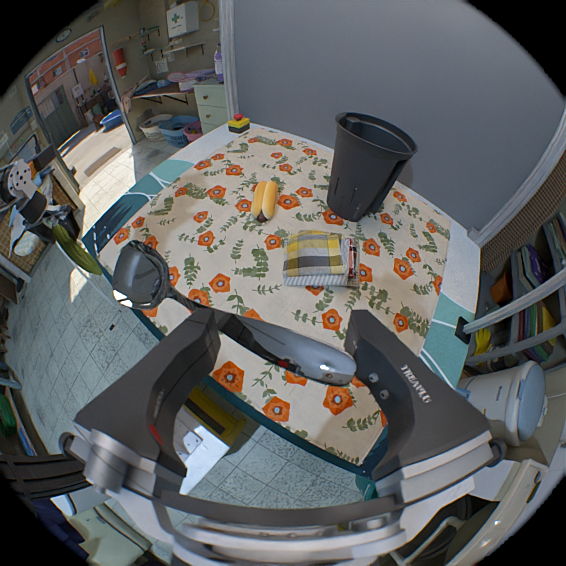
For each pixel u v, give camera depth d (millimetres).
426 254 548
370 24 226
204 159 685
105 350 1061
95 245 526
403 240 562
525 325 610
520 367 490
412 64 289
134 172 1772
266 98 666
